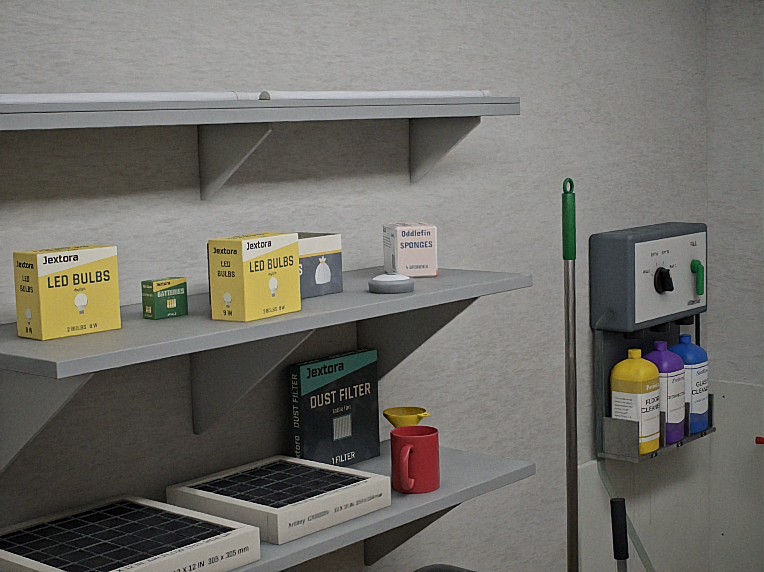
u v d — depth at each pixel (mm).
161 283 1932
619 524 2867
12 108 1697
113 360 1668
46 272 1764
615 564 3250
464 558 2817
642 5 3233
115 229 2080
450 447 2757
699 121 3482
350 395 2403
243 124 2119
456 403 2764
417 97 2375
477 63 2751
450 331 2734
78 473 2053
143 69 2102
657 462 3376
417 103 2302
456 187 2722
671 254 3172
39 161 1967
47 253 1765
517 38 2851
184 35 2161
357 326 2512
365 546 2564
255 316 1895
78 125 1776
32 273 1766
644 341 3264
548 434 3029
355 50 2470
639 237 3061
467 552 2823
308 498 2035
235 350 2131
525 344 2939
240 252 1869
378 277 2158
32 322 1780
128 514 1991
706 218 3541
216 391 2173
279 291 1936
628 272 3043
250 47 2272
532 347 2960
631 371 3093
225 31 2227
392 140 2564
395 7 2548
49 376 1617
